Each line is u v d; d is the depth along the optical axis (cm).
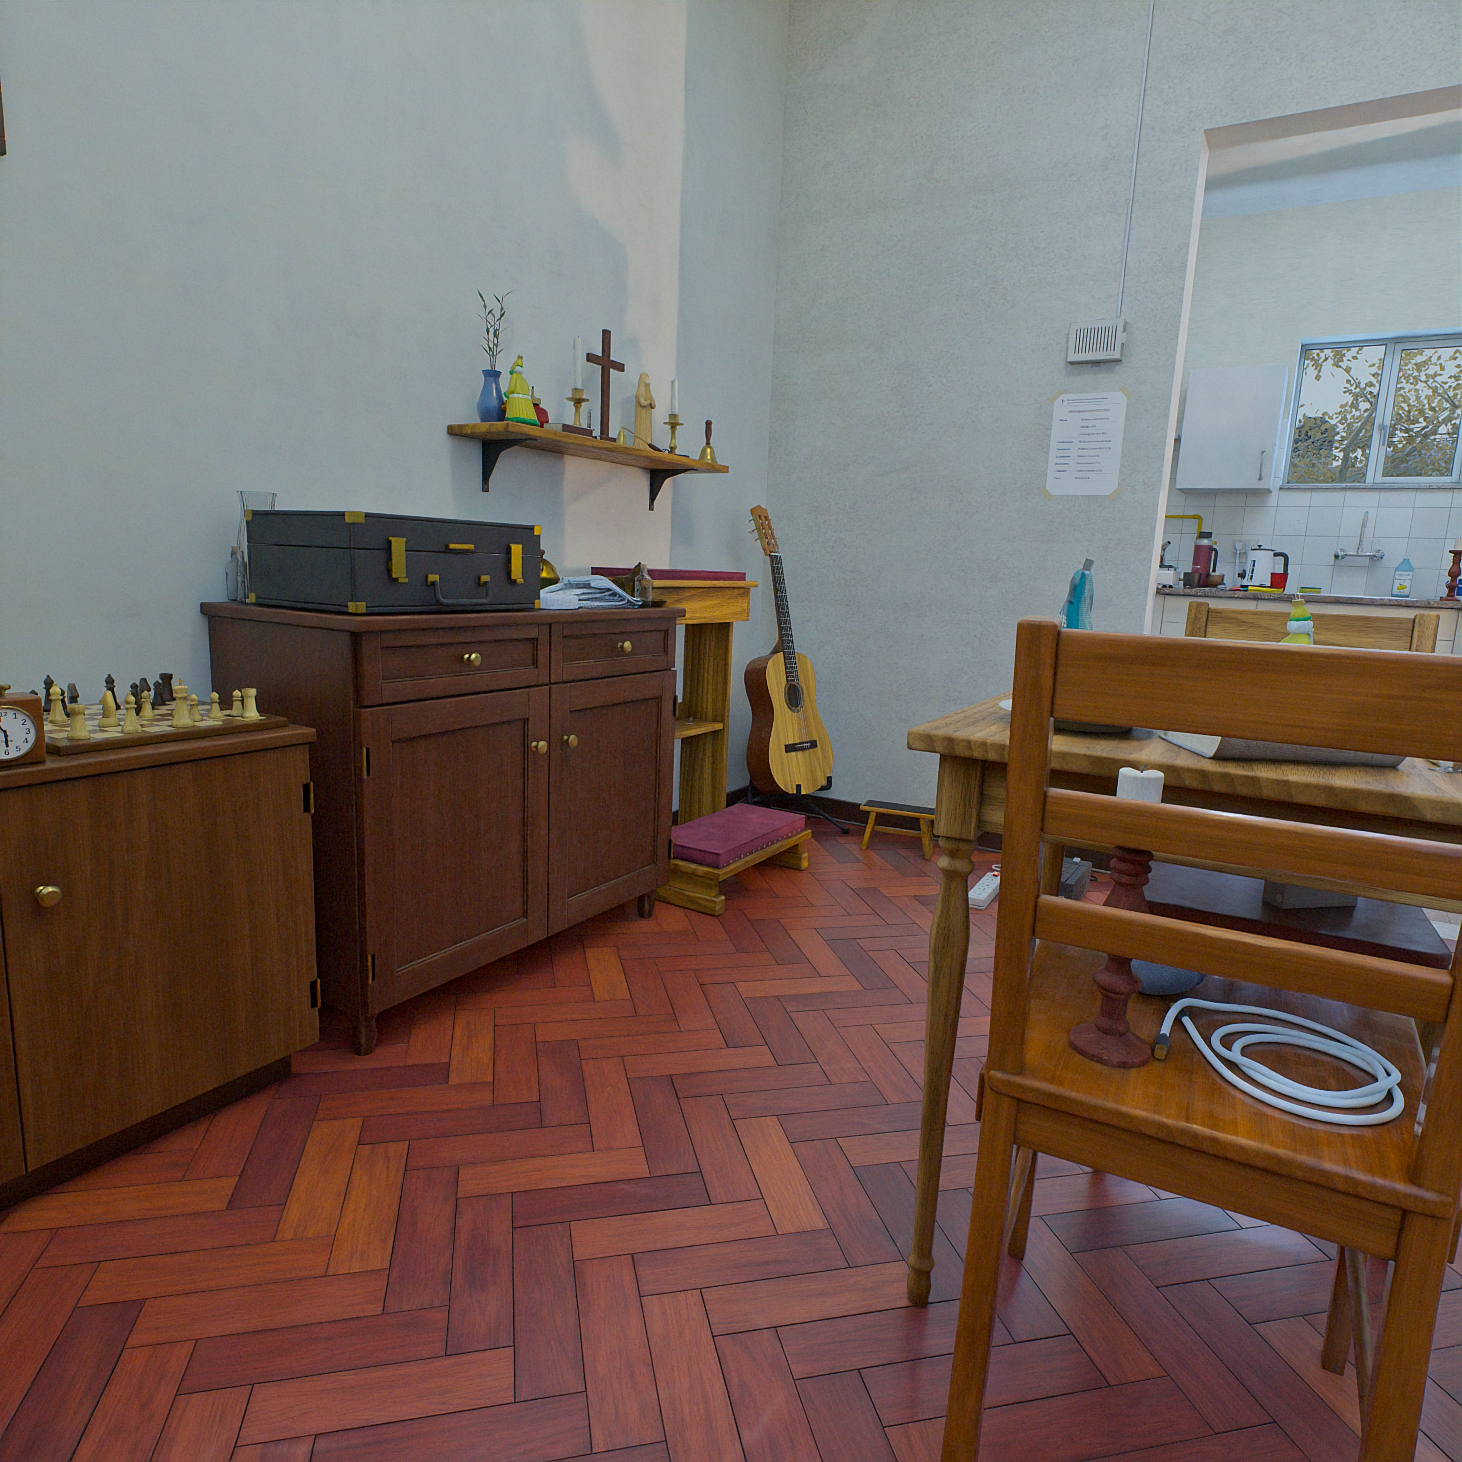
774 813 289.8
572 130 242.4
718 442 316.8
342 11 186.3
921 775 329.8
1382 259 470.8
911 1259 119.9
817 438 334.0
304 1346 110.4
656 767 235.3
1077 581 125.9
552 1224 132.3
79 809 126.9
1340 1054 94.5
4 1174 124.9
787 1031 189.8
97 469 160.1
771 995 205.4
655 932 237.2
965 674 317.0
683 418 298.5
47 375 152.2
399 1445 98.7
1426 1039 125.8
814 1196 140.5
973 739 102.8
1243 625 165.9
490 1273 122.8
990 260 295.9
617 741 220.6
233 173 172.7
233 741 143.2
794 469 340.1
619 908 252.3
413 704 167.9
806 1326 116.5
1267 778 89.4
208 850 142.8
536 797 198.2
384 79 195.8
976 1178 92.1
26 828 121.9
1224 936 77.5
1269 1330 119.0
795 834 284.1
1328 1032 99.2
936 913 111.8
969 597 313.0
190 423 171.9
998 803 106.8
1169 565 513.1
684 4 273.2
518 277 233.4
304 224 185.3
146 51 158.2
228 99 170.3
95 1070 133.0
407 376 209.9
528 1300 118.6
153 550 169.3
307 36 181.0
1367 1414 79.0
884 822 338.3
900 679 329.3
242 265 176.2
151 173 161.2
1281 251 492.1
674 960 221.1
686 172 283.9
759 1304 119.6
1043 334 290.6
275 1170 141.1
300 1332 112.3
